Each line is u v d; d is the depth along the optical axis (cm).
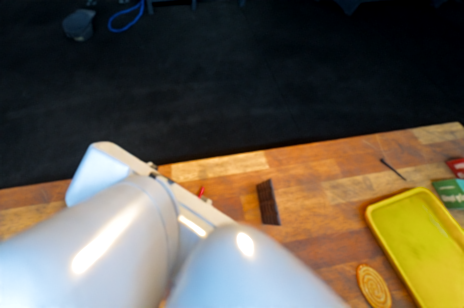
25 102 145.4
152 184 16.9
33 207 48.2
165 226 14.2
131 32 193.5
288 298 6.3
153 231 12.8
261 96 149.1
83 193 19.9
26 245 8.1
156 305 11.3
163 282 12.3
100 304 7.8
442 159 55.3
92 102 145.5
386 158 55.5
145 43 184.1
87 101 146.0
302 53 176.8
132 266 10.0
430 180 52.1
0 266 7.5
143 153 123.4
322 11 215.9
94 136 129.9
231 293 6.4
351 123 136.1
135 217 12.4
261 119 137.7
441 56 175.1
